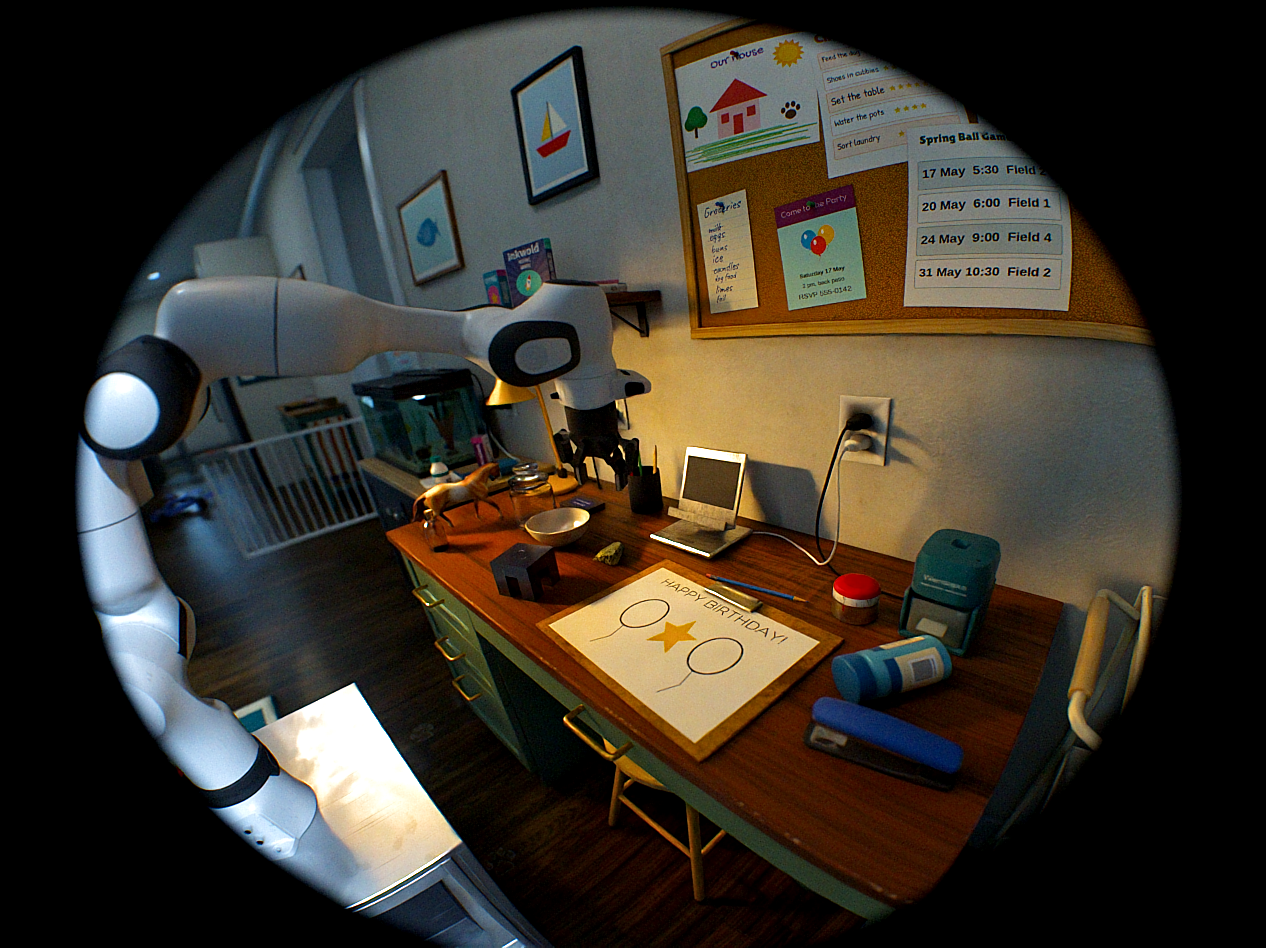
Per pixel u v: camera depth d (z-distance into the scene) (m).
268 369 0.421
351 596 2.200
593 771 1.199
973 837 0.828
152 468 4.958
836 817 0.382
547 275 0.990
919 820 0.363
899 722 0.415
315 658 1.754
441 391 1.470
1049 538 0.600
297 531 3.100
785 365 0.804
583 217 1.000
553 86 0.885
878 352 0.684
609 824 1.035
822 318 0.713
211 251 3.408
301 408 3.346
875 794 0.397
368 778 0.628
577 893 0.889
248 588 2.362
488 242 1.296
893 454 0.727
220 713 0.479
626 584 0.786
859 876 0.325
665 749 0.479
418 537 1.076
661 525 1.002
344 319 0.434
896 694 0.507
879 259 0.618
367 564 2.516
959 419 0.636
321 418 3.285
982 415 0.612
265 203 3.416
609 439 0.701
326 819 0.558
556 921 0.827
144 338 0.323
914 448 0.700
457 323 0.603
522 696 1.033
